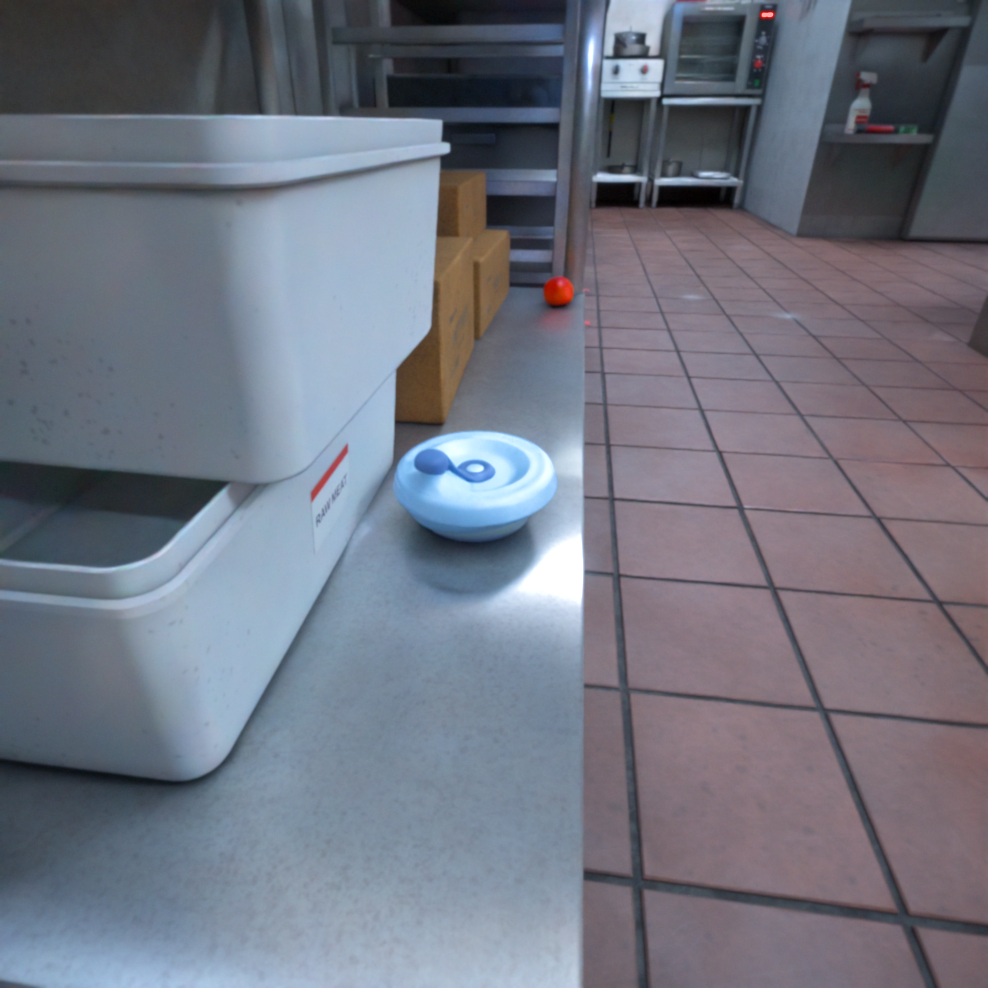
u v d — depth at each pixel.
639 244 3.153
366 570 0.489
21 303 0.261
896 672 0.696
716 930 0.472
